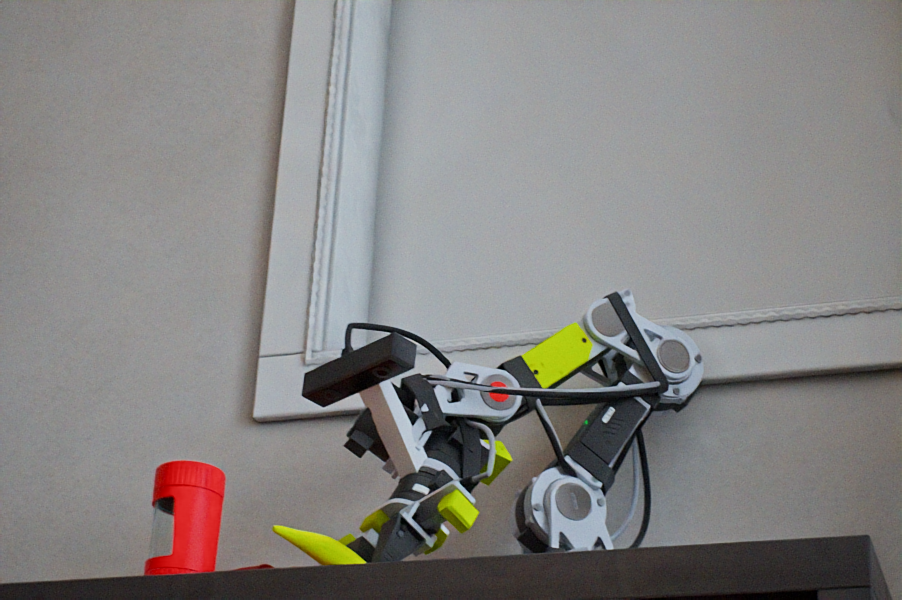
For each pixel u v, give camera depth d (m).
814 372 1.803
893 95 2.049
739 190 2.060
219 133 2.206
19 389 2.134
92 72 2.320
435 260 2.154
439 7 2.321
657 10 2.207
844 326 1.808
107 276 2.165
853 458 1.762
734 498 1.784
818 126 2.063
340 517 1.919
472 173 2.191
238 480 1.980
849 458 1.763
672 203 2.081
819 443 1.780
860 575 1.296
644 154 2.123
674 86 2.151
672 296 2.029
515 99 2.218
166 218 2.175
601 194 2.118
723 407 1.830
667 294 2.032
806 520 1.750
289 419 1.991
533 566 1.382
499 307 2.096
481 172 2.187
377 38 2.281
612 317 1.754
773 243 2.016
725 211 2.054
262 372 2.013
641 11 2.214
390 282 2.161
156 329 2.107
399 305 2.142
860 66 2.079
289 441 1.981
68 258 2.197
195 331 2.087
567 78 2.207
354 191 2.145
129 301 2.138
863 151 2.030
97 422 2.076
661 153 2.116
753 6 2.164
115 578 1.499
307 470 1.957
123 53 2.316
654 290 2.040
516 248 2.124
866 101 2.057
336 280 2.059
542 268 2.100
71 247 2.203
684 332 1.864
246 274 2.099
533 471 1.868
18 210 2.258
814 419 1.793
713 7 2.182
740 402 1.827
